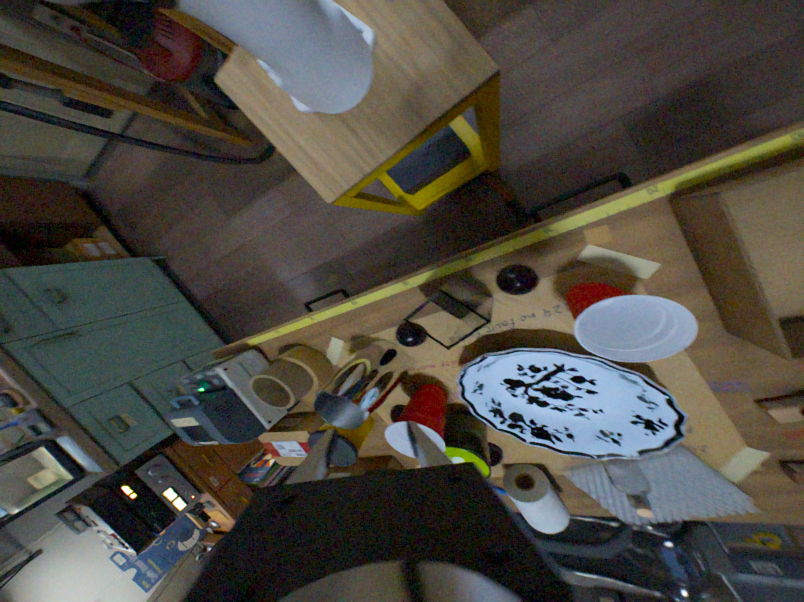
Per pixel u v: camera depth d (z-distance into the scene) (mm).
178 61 908
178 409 449
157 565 1376
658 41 780
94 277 1452
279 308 1663
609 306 306
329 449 138
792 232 239
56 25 958
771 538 1215
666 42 776
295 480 109
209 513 1521
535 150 965
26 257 1643
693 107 806
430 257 1236
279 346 518
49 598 1176
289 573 55
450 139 822
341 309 436
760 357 283
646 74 811
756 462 322
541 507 371
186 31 866
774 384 288
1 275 1197
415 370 434
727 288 245
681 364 309
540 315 339
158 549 1405
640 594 1468
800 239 239
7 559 1149
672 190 256
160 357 1497
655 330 233
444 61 398
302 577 54
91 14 943
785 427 299
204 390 491
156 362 1468
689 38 760
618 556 891
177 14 700
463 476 86
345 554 59
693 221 240
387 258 1307
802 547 1185
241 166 1376
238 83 509
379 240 1285
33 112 713
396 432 370
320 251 1414
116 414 1255
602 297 230
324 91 415
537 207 373
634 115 852
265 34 301
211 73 989
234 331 1886
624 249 286
